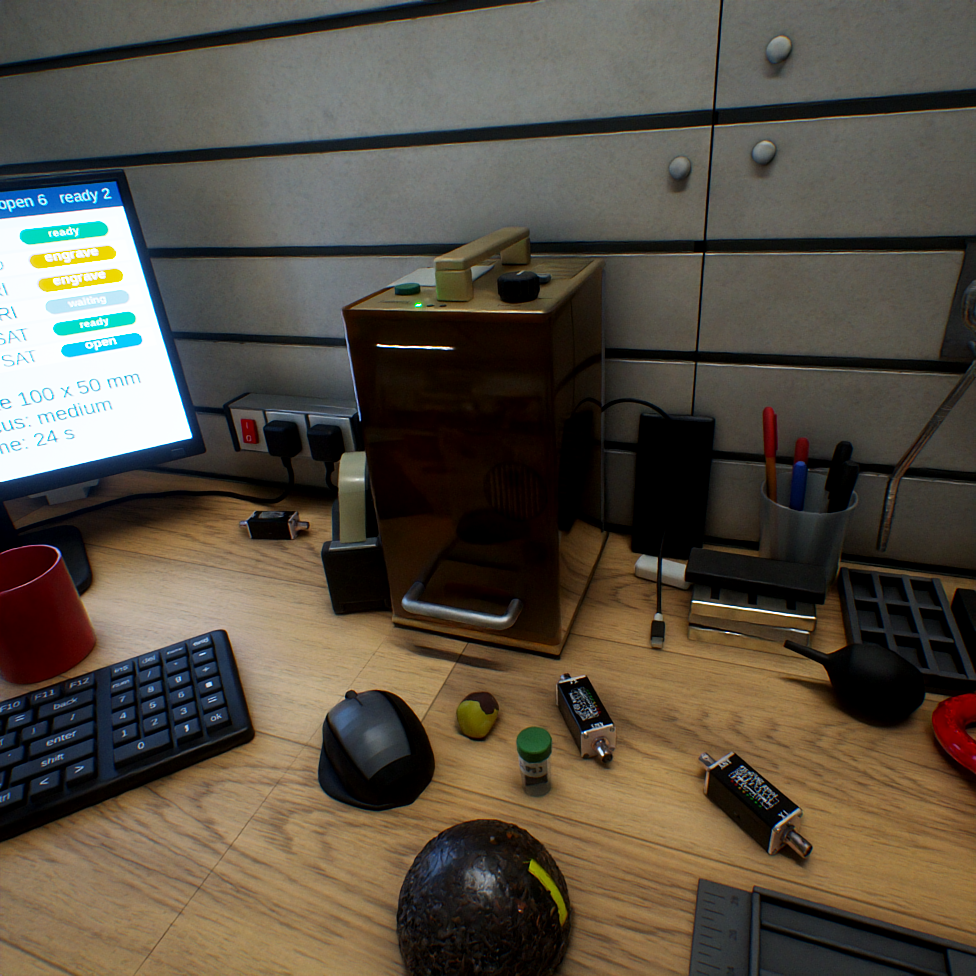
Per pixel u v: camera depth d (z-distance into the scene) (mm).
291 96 669
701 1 522
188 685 570
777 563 599
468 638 627
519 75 590
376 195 685
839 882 409
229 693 564
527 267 602
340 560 638
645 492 703
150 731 527
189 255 813
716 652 588
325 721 516
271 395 848
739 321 619
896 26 489
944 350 570
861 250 561
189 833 469
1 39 756
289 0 629
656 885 415
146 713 542
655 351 659
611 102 575
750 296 606
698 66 542
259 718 558
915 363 593
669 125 576
